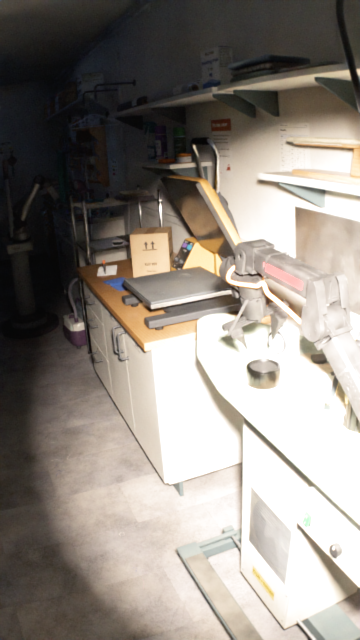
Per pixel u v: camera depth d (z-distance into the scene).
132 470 2.404
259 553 1.447
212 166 2.473
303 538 1.185
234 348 1.528
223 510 2.087
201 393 2.040
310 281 0.885
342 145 1.328
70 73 5.286
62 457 2.526
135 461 2.475
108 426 2.799
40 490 2.265
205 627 1.487
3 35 3.241
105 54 3.838
